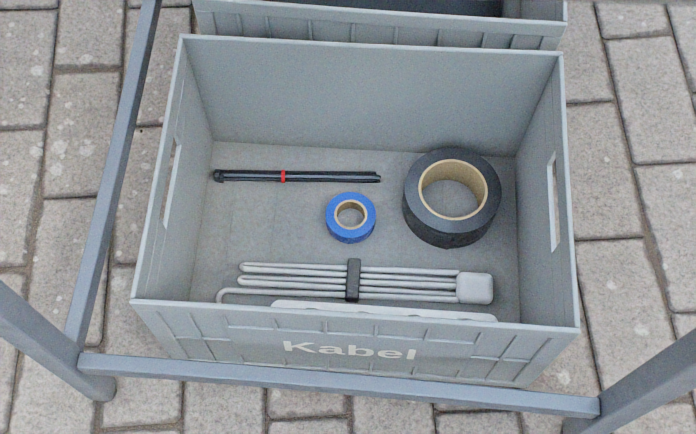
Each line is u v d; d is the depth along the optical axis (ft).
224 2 2.761
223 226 3.158
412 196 3.027
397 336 2.431
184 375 2.444
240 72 2.853
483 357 2.562
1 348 2.981
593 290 3.041
